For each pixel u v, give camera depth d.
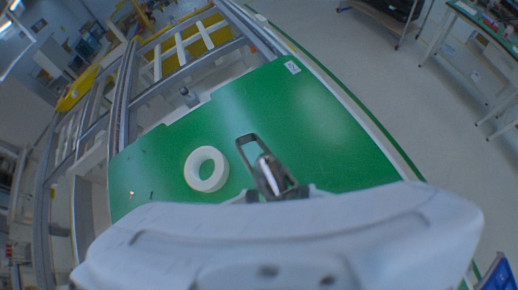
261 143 0.190
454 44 1.600
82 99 1.032
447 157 1.021
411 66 1.517
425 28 1.817
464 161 0.958
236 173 0.473
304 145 0.482
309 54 1.793
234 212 0.091
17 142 1.846
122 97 0.837
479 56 1.432
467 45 1.562
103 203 1.305
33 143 2.322
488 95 0.975
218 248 0.063
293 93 0.574
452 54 1.227
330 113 0.516
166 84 0.832
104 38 4.488
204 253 0.059
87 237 0.475
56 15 2.611
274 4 2.547
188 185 0.475
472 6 0.777
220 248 0.063
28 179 1.848
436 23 1.864
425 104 1.284
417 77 1.439
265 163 0.146
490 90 0.990
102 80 1.066
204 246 0.063
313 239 0.065
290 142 0.493
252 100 0.587
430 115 1.225
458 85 1.300
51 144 0.901
